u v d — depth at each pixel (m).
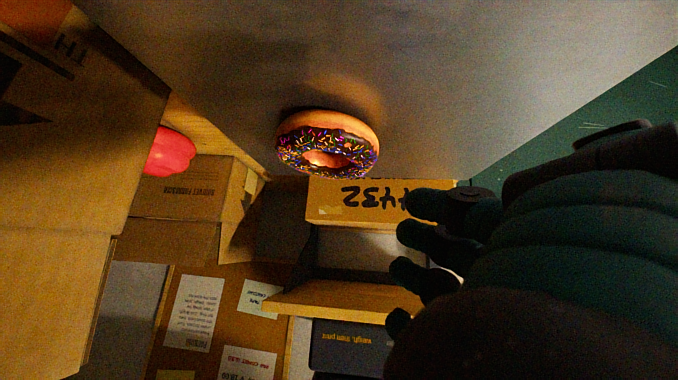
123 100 0.167
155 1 0.098
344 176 0.226
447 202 0.069
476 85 0.133
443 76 0.128
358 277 0.519
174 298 0.576
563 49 0.107
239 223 0.419
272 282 0.563
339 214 0.350
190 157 0.329
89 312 0.145
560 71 0.119
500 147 0.204
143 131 0.182
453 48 0.110
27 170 0.121
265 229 0.615
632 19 0.092
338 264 0.567
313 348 0.283
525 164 0.591
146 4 0.099
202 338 0.540
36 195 0.124
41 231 0.127
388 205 0.341
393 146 0.217
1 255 0.112
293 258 0.583
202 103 0.169
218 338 0.537
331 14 0.098
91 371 0.553
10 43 0.114
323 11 0.097
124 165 0.169
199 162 0.386
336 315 0.278
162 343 0.547
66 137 0.136
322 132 0.152
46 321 0.125
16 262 0.116
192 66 0.133
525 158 0.596
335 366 0.275
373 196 0.349
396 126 0.182
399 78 0.132
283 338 0.523
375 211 0.342
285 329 0.528
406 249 0.561
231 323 0.544
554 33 0.100
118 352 0.560
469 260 0.070
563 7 0.090
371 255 0.566
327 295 0.349
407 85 0.137
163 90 0.198
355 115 0.171
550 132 0.610
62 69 0.133
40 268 0.125
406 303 0.331
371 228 0.416
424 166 0.260
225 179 0.375
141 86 0.179
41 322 0.123
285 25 0.105
